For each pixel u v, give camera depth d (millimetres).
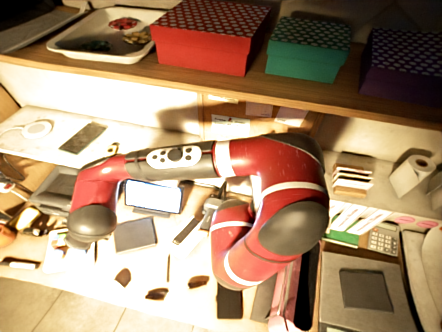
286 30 460
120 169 571
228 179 1208
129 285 991
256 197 748
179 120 946
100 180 576
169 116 940
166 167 539
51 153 904
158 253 1076
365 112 427
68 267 1012
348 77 490
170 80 466
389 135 791
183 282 1005
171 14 469
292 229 396
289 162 446
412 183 724
